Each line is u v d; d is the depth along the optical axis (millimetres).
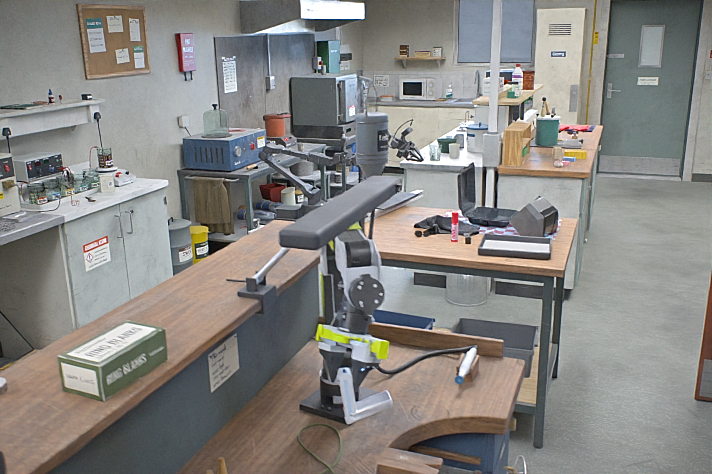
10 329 3959
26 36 4018
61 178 3741
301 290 1915
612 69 8257
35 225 3403
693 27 7838
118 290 4069
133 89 4931
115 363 1056
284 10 6018
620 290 4866
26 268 3778
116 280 4045
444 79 8816
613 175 8496
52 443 940
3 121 3678
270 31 6684
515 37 8482
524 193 4569
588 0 7984
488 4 8488
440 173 4736
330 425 1561
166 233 4458
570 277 4615
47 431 968
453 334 1905
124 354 1071
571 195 4465
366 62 9129
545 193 4520
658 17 7934
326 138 7165
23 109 3798
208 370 1496
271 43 6744
